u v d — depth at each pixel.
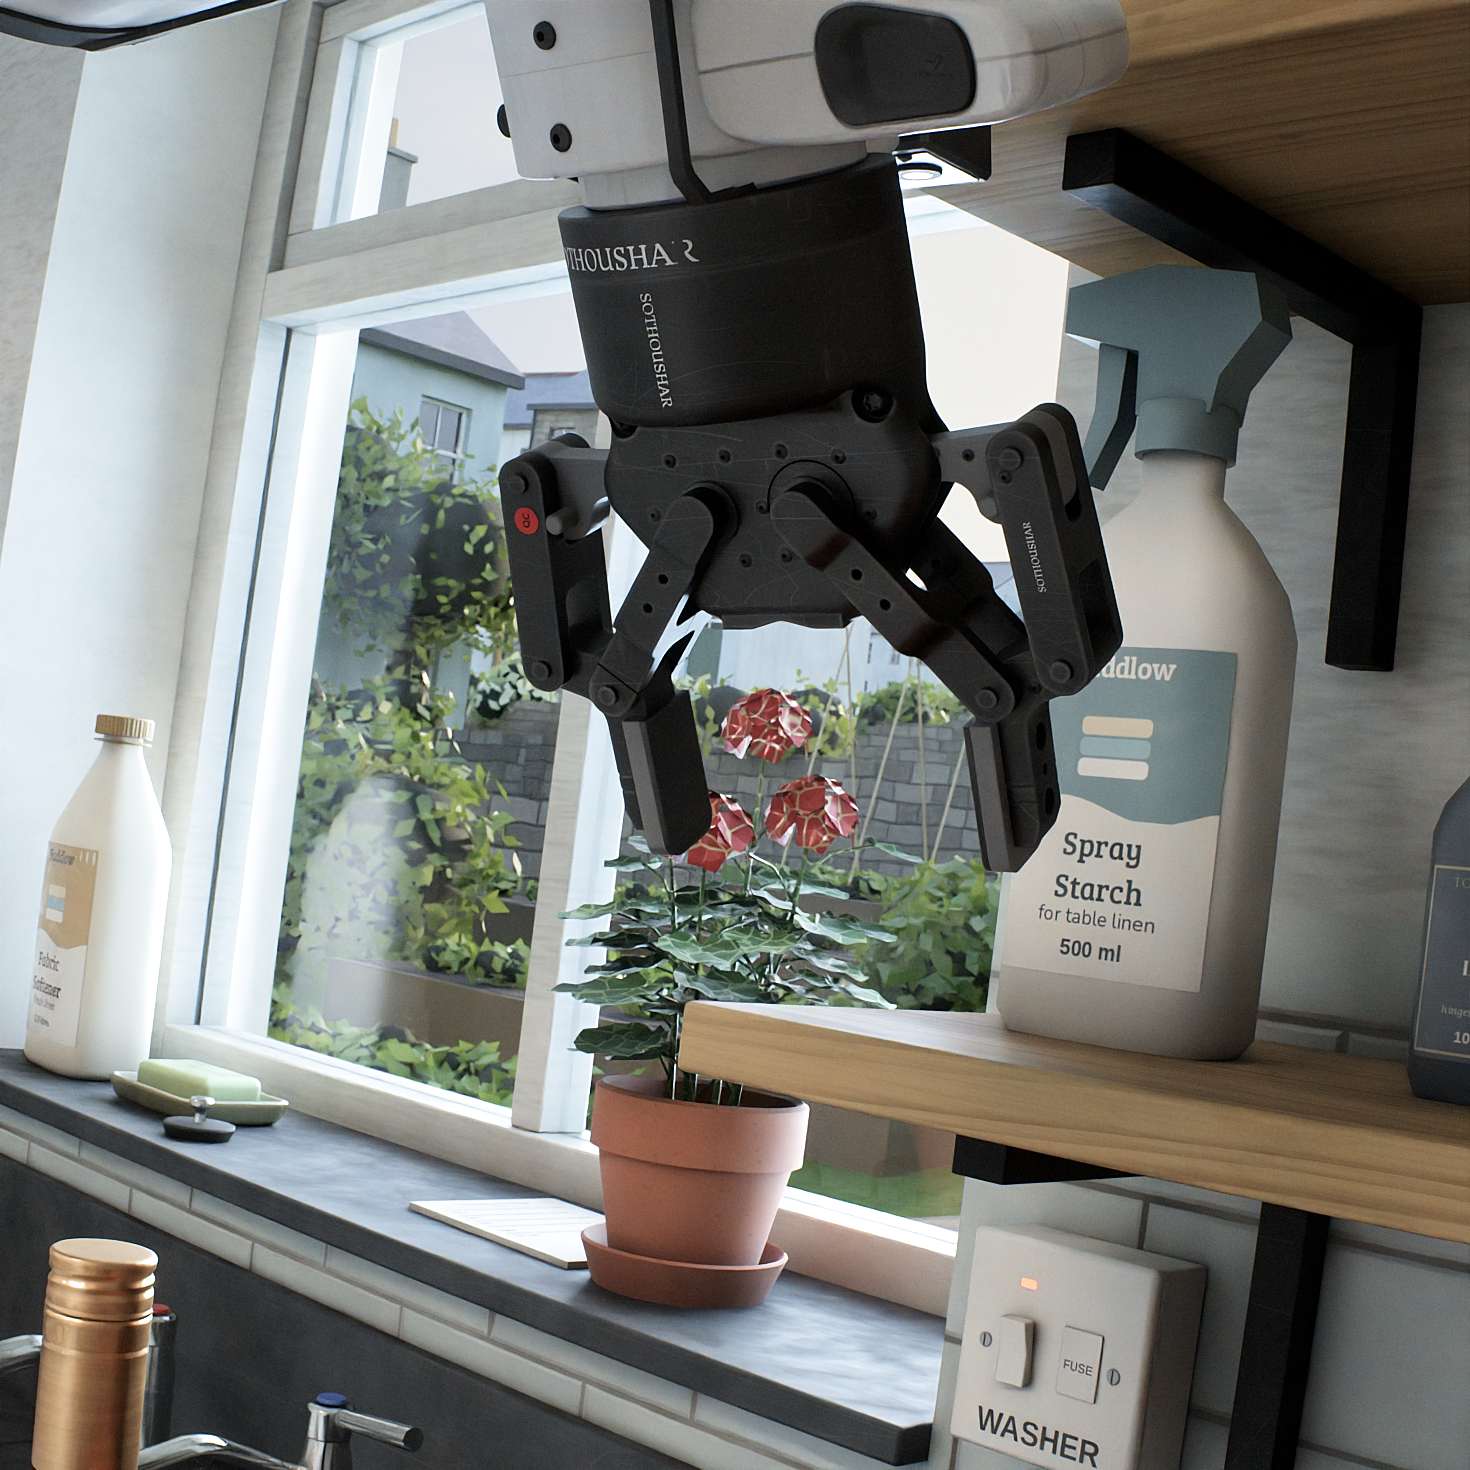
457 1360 1.077
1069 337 0.870
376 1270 1.136
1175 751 0.641
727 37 0.395
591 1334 0.977
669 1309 1.011
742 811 1.033
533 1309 1.009
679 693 0.520
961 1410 0.796
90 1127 1.343
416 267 1.526
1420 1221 0.463
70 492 1.626
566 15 0.404
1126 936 0.645
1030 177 0.670
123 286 1.647
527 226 1.435
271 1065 1.537
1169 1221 0.785
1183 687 0.642
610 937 1.063
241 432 1.678
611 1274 1.032
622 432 0.479
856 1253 1.115
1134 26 0.562
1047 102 0.388
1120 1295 0.752
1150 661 0.650
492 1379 1.055
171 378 1.683
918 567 0.479
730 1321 1.000
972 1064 0.561
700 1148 1.015
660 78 0.394
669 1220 1.025
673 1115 1.017
